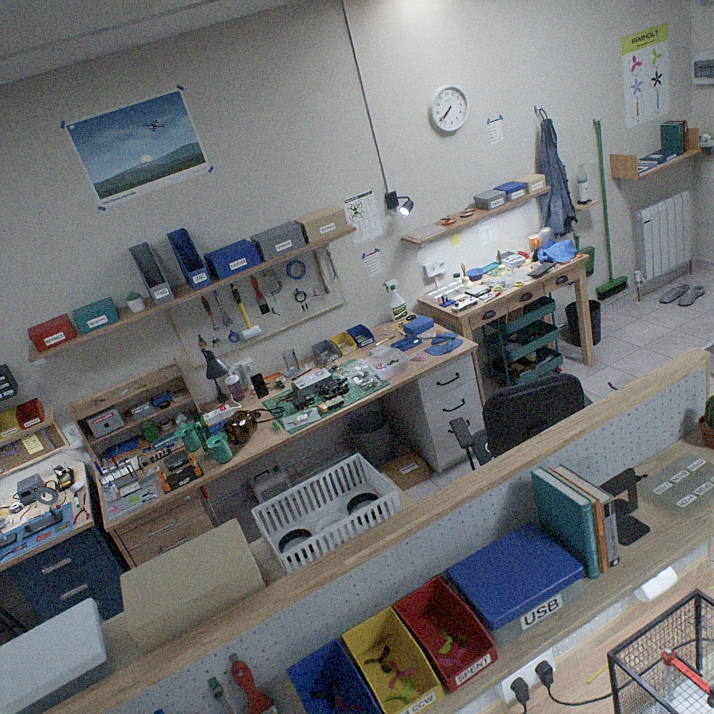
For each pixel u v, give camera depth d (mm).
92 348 3334
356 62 3440
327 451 4174
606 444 1373
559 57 3971
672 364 1418
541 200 4192
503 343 4283
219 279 3287
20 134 2893
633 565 1209
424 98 3675
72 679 1070
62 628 1153
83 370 3351
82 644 1105
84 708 1026
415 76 3609
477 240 4154
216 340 3571
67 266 3155
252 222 3480
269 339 3750
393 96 3591
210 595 1126
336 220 3448
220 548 1214
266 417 3364
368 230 3795
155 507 2940
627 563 1216
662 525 1273
